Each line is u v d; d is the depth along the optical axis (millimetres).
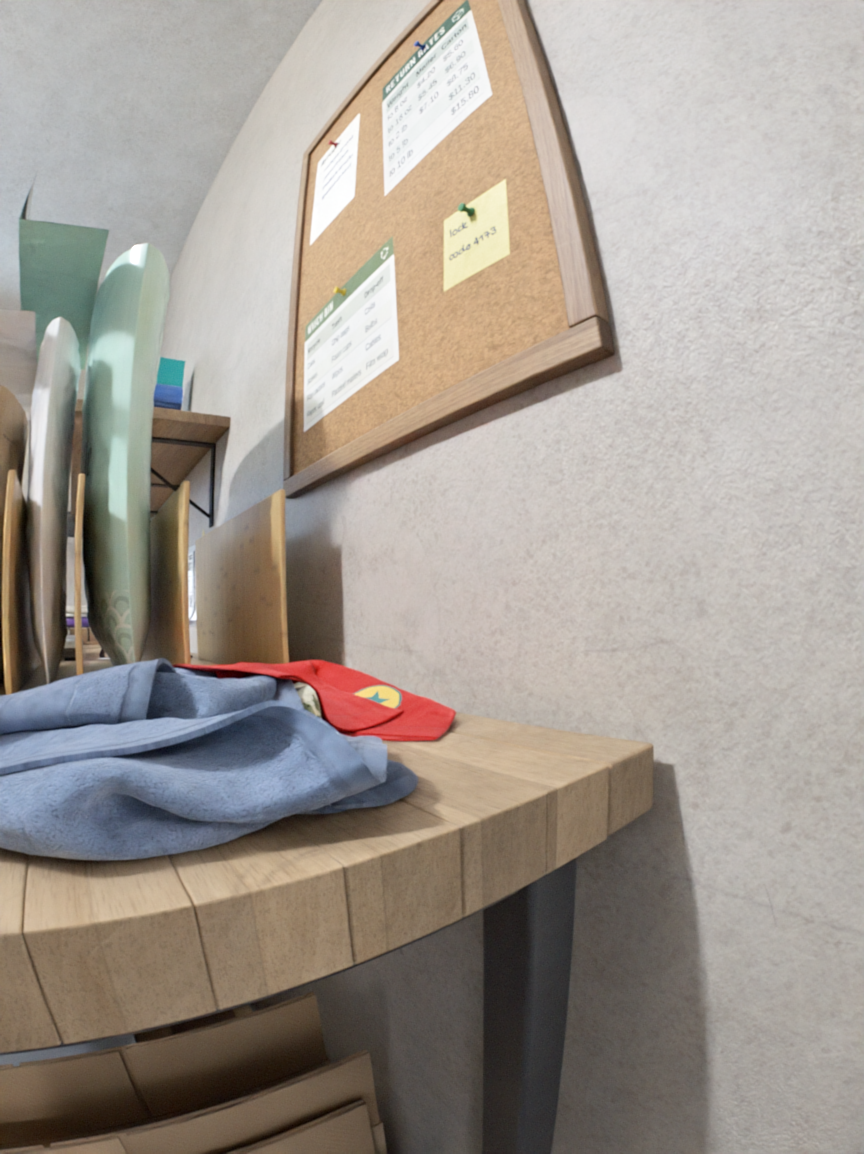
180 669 290
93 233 403
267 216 834
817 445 197
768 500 218
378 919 143
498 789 201
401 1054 458
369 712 336
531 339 324
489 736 292
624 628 284
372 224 495
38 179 1153
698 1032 214
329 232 581
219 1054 342
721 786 231
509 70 325
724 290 226
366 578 503
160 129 1112
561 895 236
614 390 287
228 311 982
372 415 481
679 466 256
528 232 322
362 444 482
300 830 164
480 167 359
